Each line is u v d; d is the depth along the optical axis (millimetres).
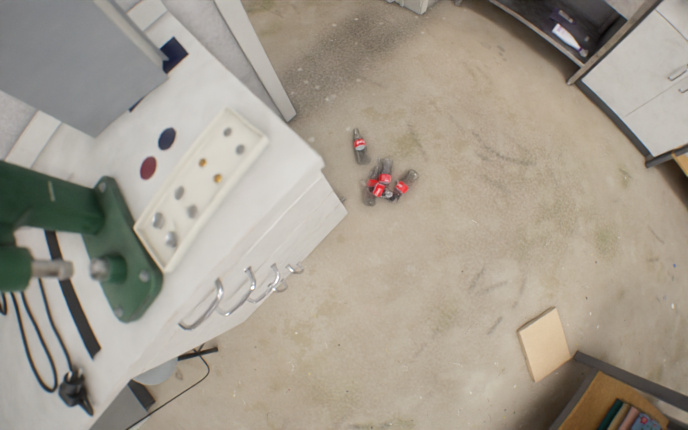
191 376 832
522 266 1009
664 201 1081
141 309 232
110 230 258
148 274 243
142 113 340
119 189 299
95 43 217
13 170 140
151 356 332
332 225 915
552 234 1049
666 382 716
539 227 1061
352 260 1029
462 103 1254
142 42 299
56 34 166
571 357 854
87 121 292
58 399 175
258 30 1430
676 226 1025
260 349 901
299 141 320
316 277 1006
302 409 817
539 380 832
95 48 222
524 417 773
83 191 246
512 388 831
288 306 966
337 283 999
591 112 1263
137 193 297
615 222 1054
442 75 1307
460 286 992
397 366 889
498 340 911
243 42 693
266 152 316
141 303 231
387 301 977
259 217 291
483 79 1306
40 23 142
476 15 1477
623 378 544
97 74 252
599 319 902
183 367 843
